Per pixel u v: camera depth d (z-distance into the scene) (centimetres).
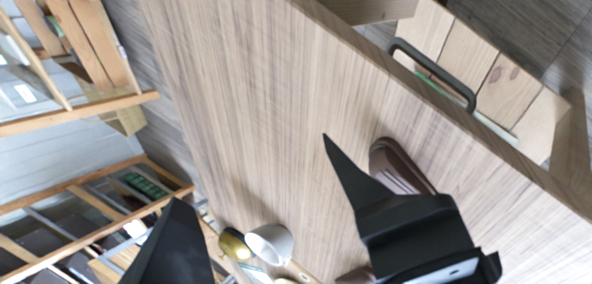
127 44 138.6
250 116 31.0
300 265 53.1
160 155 205.5
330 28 21.2
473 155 23.0
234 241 53.3
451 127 22.2
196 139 38.7
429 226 7.0
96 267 114.6
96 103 134.9
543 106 63.8
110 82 137.7
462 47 62.6
